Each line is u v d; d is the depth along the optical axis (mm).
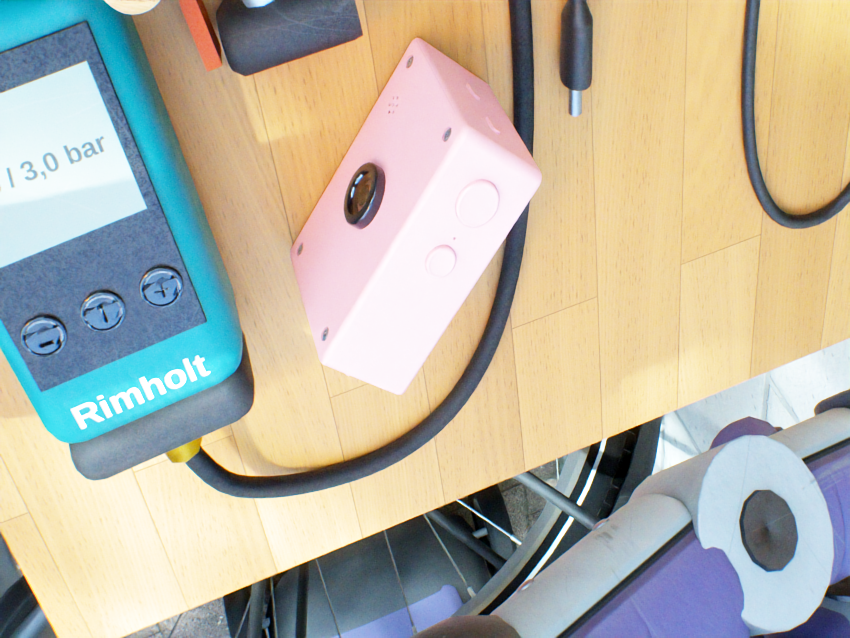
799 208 484
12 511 414
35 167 295
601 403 505
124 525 438
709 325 504
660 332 494
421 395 460
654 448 951
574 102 396
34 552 429
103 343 333
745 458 118
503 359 467
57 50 281
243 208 381
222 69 351
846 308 534
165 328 339
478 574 1686
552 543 893
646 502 118
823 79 449
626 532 113
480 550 1003
